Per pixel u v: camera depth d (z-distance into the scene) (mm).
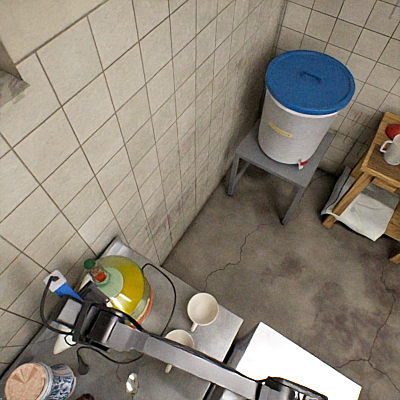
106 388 1156
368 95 2018
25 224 856
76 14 691
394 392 1929
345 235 2434
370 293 2221
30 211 849
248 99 2197
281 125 1759
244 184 2629
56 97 745
